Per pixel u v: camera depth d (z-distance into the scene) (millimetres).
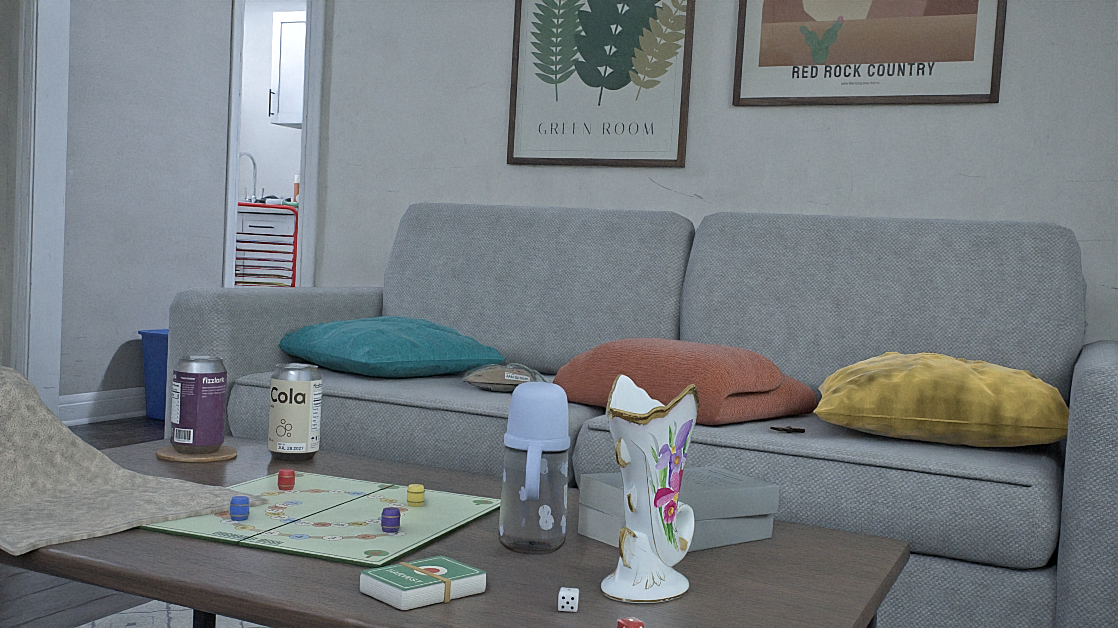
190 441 1416
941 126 2490
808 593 986
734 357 1963
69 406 4067
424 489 1302
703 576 1020
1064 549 1619
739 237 2387
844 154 2583
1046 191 2402
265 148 7341
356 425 2130
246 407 2246
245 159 7415
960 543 1671
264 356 2402
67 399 4064
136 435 3941
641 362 2003
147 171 4334
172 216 4468
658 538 951
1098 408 1579
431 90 3058
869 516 1722
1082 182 2372
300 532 1081
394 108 3112
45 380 3827
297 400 1435
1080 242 2377
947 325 2172
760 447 1798
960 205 2477
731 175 2699
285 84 6869
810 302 2286
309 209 3227
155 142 4360
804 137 2621
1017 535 1631
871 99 2536
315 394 1451
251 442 1561
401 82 3099
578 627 861
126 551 1001
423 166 3076
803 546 1151
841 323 2258
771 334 2319
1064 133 2385
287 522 1117
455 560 965
